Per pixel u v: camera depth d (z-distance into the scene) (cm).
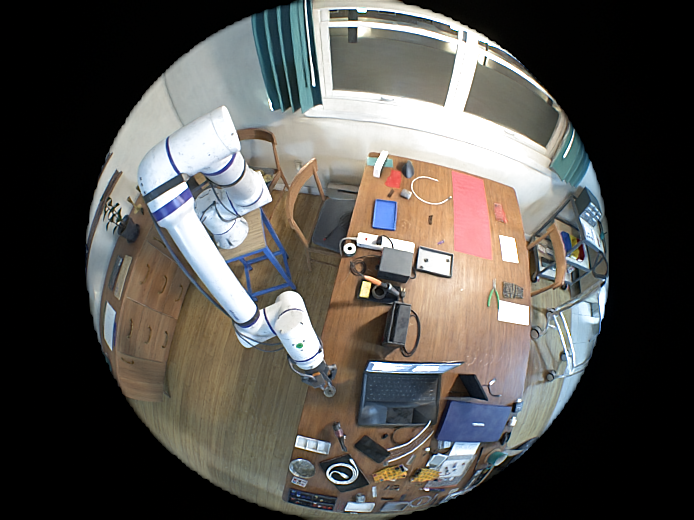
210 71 99.5
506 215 114.1
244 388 145.7
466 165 142.4
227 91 118.9
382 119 127.8
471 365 83.4
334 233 144.5
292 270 184.2
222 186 61.2
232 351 157.3
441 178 124.7
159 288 128.0
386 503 54.7
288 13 57.7
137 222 114.5
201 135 35.8
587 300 141.8
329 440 73.1
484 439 64.4
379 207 115.7
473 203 117.2
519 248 105.3
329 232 144.9
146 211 117.7
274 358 156.0
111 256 104.5
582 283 148.5
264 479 111.0
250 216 119.1
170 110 124.2
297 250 191.3
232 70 102.1
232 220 94.3
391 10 59.6
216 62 92.7
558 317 156.4
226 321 167.1
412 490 59.0
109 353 74.4
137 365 98.9
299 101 116.9
